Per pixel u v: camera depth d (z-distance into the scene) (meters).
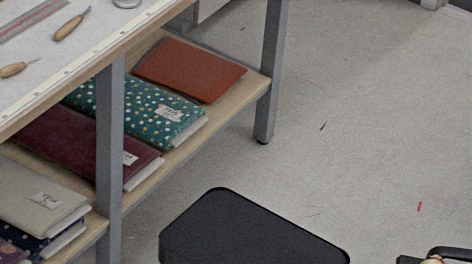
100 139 3.052
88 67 2.683
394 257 3.568
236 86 3.697
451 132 4.049
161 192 3.716
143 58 3.737
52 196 3.089
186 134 3.432
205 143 3.537
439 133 4.040
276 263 2.657
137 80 3.593
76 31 2.787
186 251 2.666
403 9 4.615
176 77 3.669
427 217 3.714
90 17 2.835
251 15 4.509
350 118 4.069
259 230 2.734
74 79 2.650
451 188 3.827
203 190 3.737
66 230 3.092
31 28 2.784
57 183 3.152
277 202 3.718
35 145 3.357
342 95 4.165
